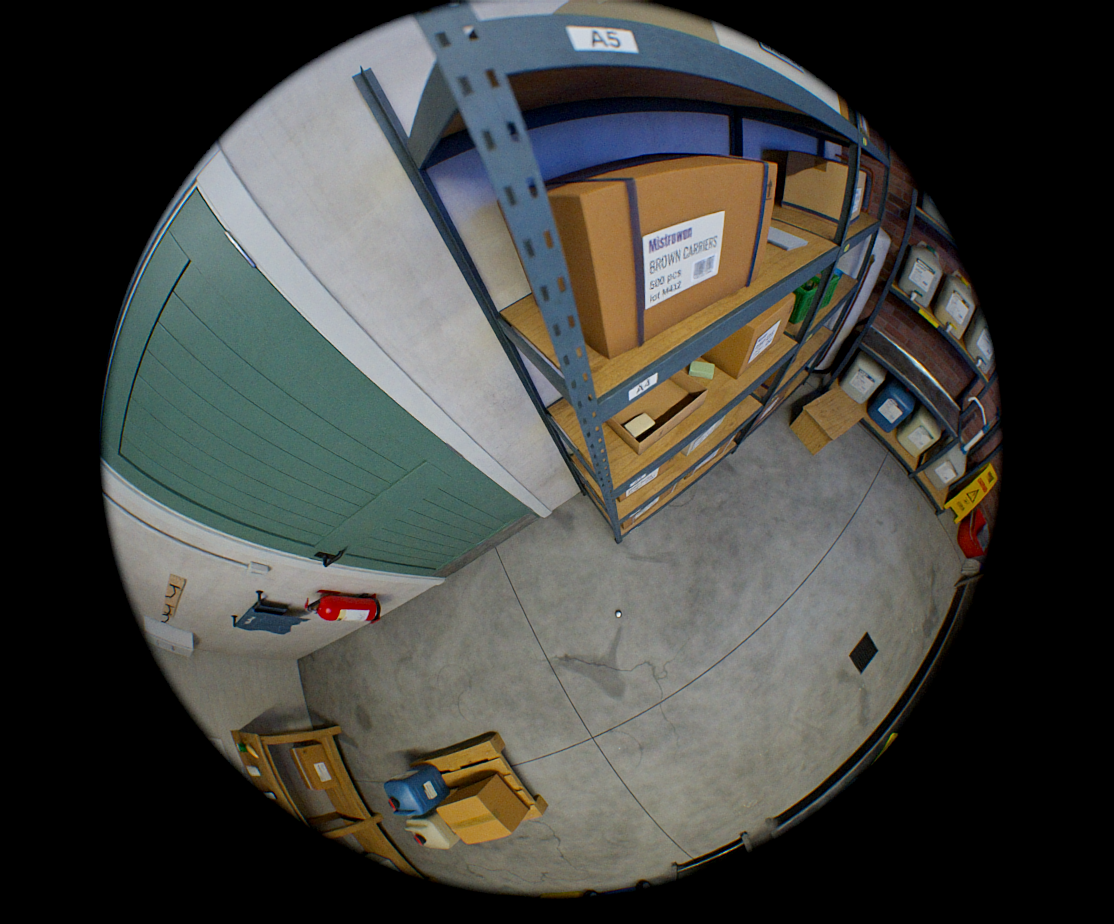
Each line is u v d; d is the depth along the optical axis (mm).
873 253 672
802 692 730
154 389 195
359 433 648
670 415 773
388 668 1426
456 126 240
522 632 1389
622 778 784
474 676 1301
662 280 309
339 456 658
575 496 1756
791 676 810
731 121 377
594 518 1638
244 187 142
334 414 569
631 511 1062
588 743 953
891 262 707
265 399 432
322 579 978
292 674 1418
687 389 788
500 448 1005
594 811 676
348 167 246
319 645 1561
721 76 76
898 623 601
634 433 748
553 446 1189
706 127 401
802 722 623
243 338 325
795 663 839
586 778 827
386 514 923
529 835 599
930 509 761
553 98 240
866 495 1080
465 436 842
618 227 233
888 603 710
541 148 370
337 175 246
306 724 1126
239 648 951
